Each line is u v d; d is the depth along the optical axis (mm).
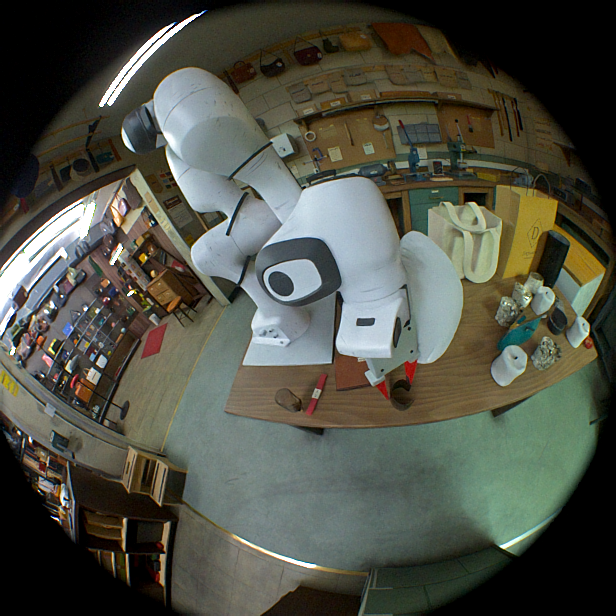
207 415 1363
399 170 1380
